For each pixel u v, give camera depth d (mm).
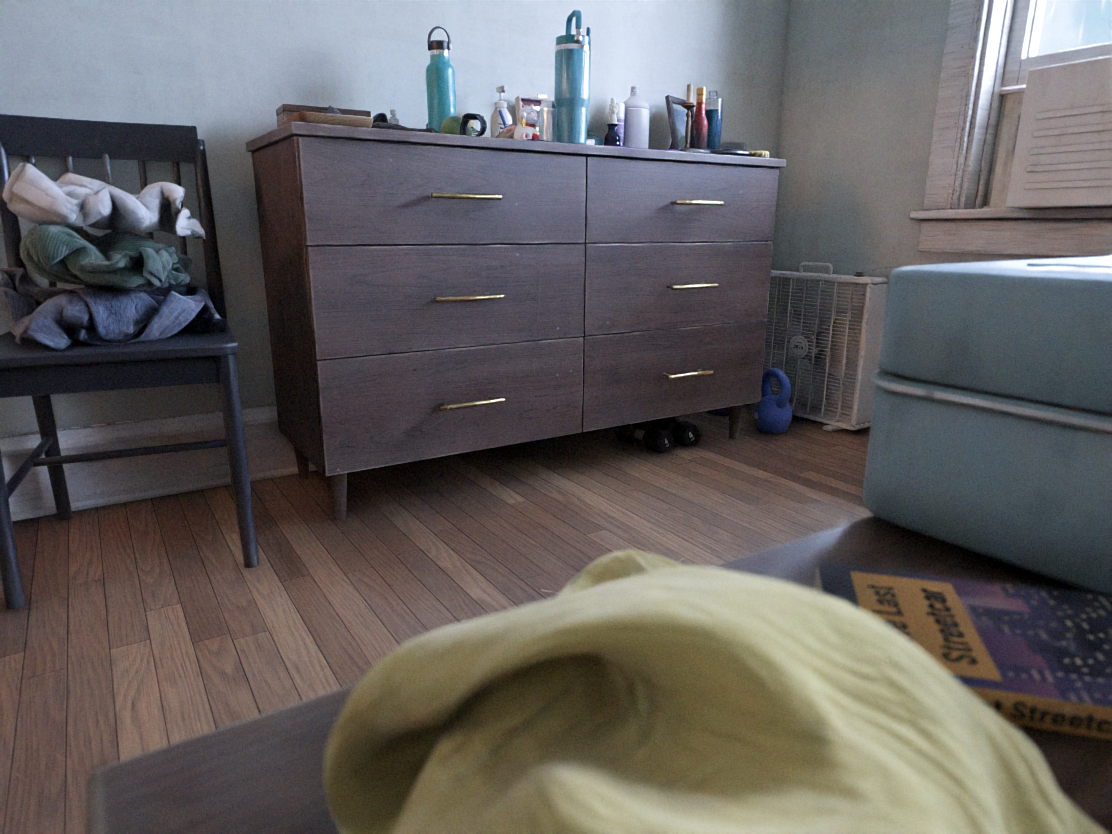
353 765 226
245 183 1824
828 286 2452
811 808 150
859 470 2090
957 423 473
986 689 322
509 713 202
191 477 1895
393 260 1592
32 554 1534
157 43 1668
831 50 2532
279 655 1179
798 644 189
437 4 1980
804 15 2603
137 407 1805
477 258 1697
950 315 467
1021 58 2132
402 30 1946
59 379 1277
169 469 1863
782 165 2141
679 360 2108
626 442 2342
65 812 868
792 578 456
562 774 157
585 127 1810
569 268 1838
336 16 1853
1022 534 450
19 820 857
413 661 212
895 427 509
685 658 178
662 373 2083
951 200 2234
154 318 1367
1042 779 210
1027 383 435
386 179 1546
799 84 2657
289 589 1391
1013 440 446
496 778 185
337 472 1629
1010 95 2188
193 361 1357
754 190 2119
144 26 1648
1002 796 201
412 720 206
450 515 1747
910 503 507
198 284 1817
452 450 1773
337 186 1496
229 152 1791
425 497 1861
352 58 1895
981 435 461
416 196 1588
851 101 2493
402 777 237
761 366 2300
